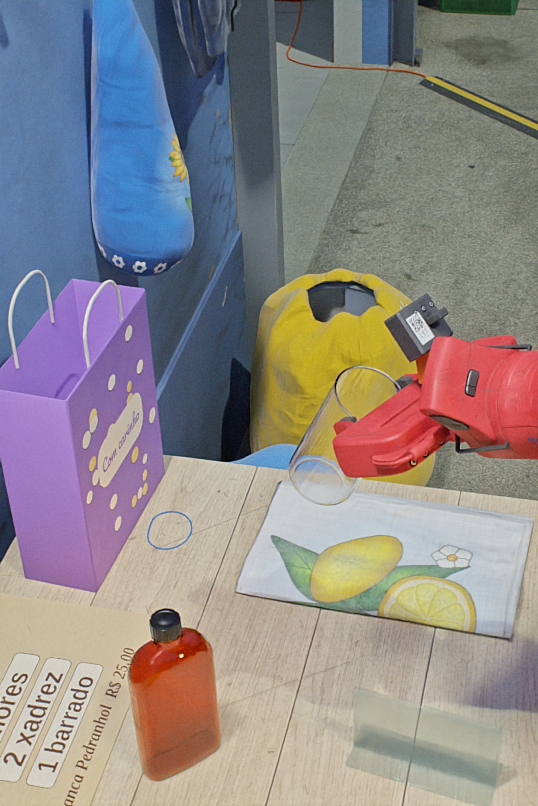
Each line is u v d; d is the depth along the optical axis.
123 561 1.723
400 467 1.106
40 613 1.652
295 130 4.397
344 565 1.670
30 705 1.536
